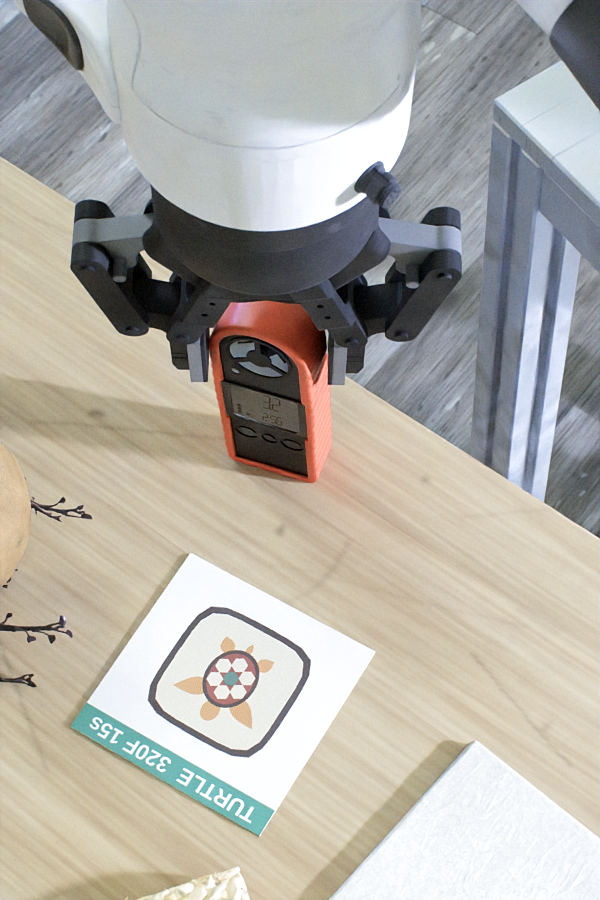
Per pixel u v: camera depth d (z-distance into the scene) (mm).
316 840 694
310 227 541
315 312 631
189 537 762
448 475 771
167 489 774
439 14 2046
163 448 784
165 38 452
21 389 803
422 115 1972
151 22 447
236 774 707
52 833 700
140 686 728
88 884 689
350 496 768
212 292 613
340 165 502
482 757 702
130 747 715
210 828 698
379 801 700
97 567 757
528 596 741
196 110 476
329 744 713
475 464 773
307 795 703
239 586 748
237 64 451
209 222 540
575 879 676
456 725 714
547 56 2007
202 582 750
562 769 703
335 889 684
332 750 712
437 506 764
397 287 658
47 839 699
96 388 801
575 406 1779
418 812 692
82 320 820
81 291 828
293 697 722
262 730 716
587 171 879
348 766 708
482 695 720
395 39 478
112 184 1945
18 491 705
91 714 723
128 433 789
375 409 789
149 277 662
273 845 693
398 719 717
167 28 444
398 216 1905
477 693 721
